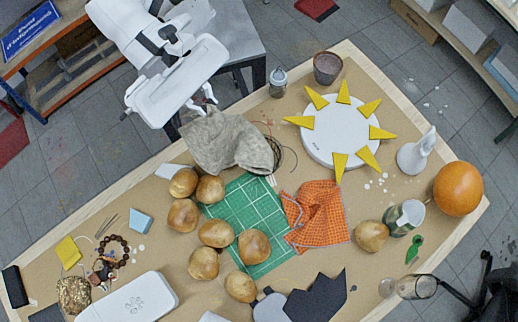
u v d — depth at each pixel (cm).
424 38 198.4
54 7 145.1
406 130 89.8
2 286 76.1
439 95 182.9
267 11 206.6
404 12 199.5
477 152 169.7
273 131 90.5
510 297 94.6
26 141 179.4
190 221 78.0
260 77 108.9
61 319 72.6
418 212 76.6
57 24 141.5
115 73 193.4
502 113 178.7
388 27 201.6
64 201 166.2
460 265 148.5
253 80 113.1
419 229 80.3
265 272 78.0
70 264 77.8
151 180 86.7
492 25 156.2
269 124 91.2
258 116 92.1
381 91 94.3
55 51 191.5
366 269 77.5
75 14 142.8
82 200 166.2
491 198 159.8
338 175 82.0
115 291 70.4
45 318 72.5
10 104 170.6
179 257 79.9
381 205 82.9
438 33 184.8
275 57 192.8
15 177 171.9
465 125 175.8
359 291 75.8
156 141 176.4
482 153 169.4
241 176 86.2
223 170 87.2
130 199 85.1
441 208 76.5
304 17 204.2
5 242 157.8
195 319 74.6
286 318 71.6
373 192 84.1
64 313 74.4
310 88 94.9
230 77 188.6
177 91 57.5
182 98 58.1
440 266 149.2
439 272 148.2
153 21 52.0
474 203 69.9
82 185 169.1
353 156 84.4
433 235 79.5
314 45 195.6
